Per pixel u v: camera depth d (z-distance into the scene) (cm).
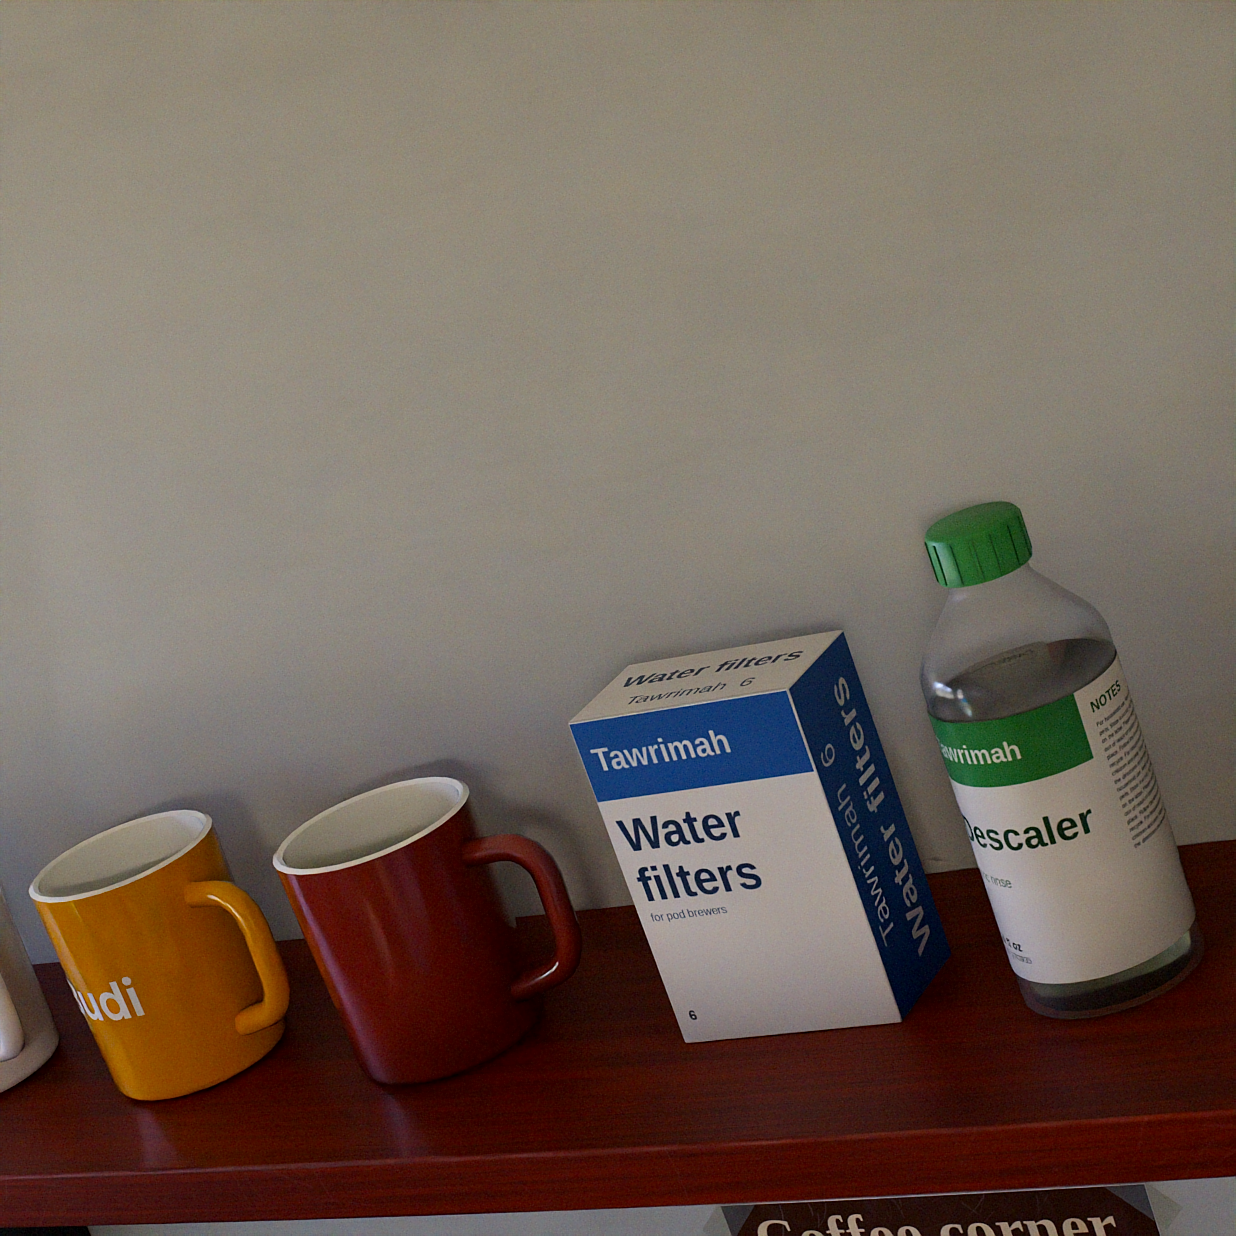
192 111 130.7
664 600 129.5
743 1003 119.2
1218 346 114.0
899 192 117.5
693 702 114.9
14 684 148.3
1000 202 115.8
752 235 121.0
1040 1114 106.2
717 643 129.1
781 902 116.6
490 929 125.2
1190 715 120.5
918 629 124.5
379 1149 121.4
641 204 122.7
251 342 134.0
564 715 134.1
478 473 131.3
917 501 122.3
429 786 128.9
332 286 130.9
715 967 119.1
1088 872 109.6
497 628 133.9
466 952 124.3
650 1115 116.3
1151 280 114.2
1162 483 117.2
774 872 116.3
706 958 119.1
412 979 123.9
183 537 139.9
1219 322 113.7
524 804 137.0
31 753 149.6
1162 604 119.2
